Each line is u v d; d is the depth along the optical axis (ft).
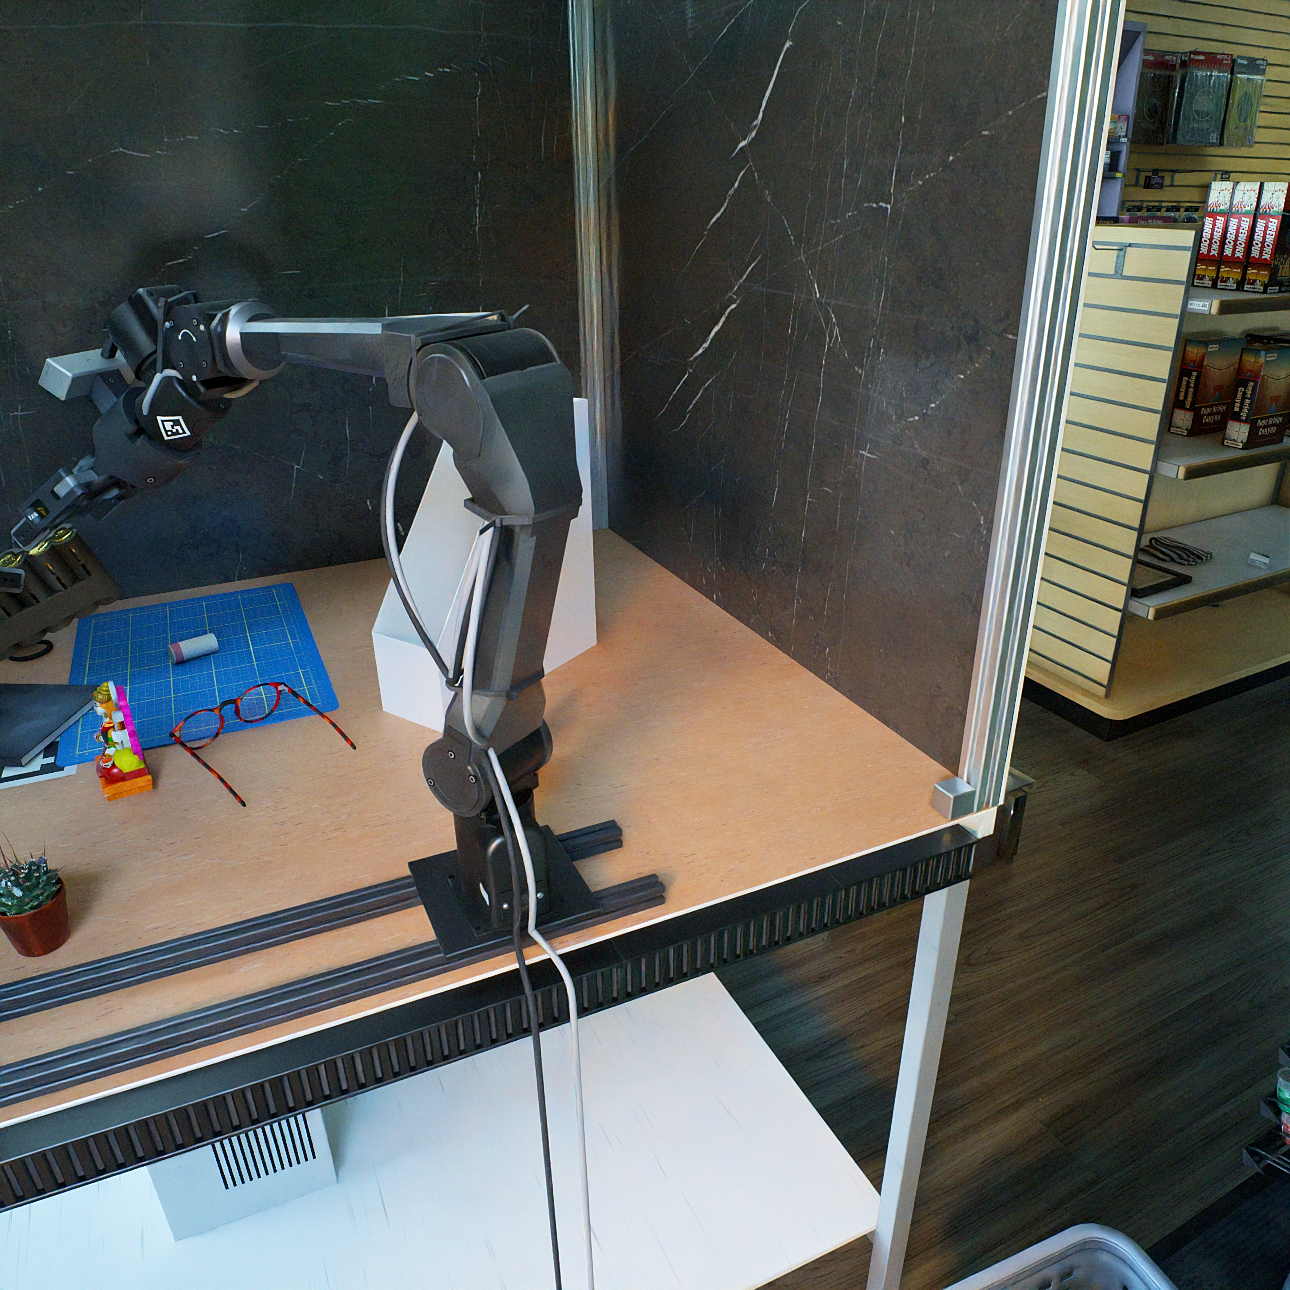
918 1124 3.710
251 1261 3.945
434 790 2.431
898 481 3.245
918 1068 3.561
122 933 2.606
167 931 2.614
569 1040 5.014
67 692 3.801
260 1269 3.915
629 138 4.515
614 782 3.260
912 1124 3.691
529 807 2.500
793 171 3.430
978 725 3.002
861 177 3.111
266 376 2.425
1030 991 6.258
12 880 2.448
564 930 2.577
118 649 4.241
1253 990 6.204
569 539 3.920
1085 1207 4.889
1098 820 7.941
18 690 3.827
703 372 4.309
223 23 4.081
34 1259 3.934
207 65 4.116
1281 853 7.487
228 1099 2.176
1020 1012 6.099
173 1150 2.153
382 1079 2.341
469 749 2.295
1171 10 15.041
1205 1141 5.211
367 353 2.104
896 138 2.930
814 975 6.432
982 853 7.313
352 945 2.563
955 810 3.023
